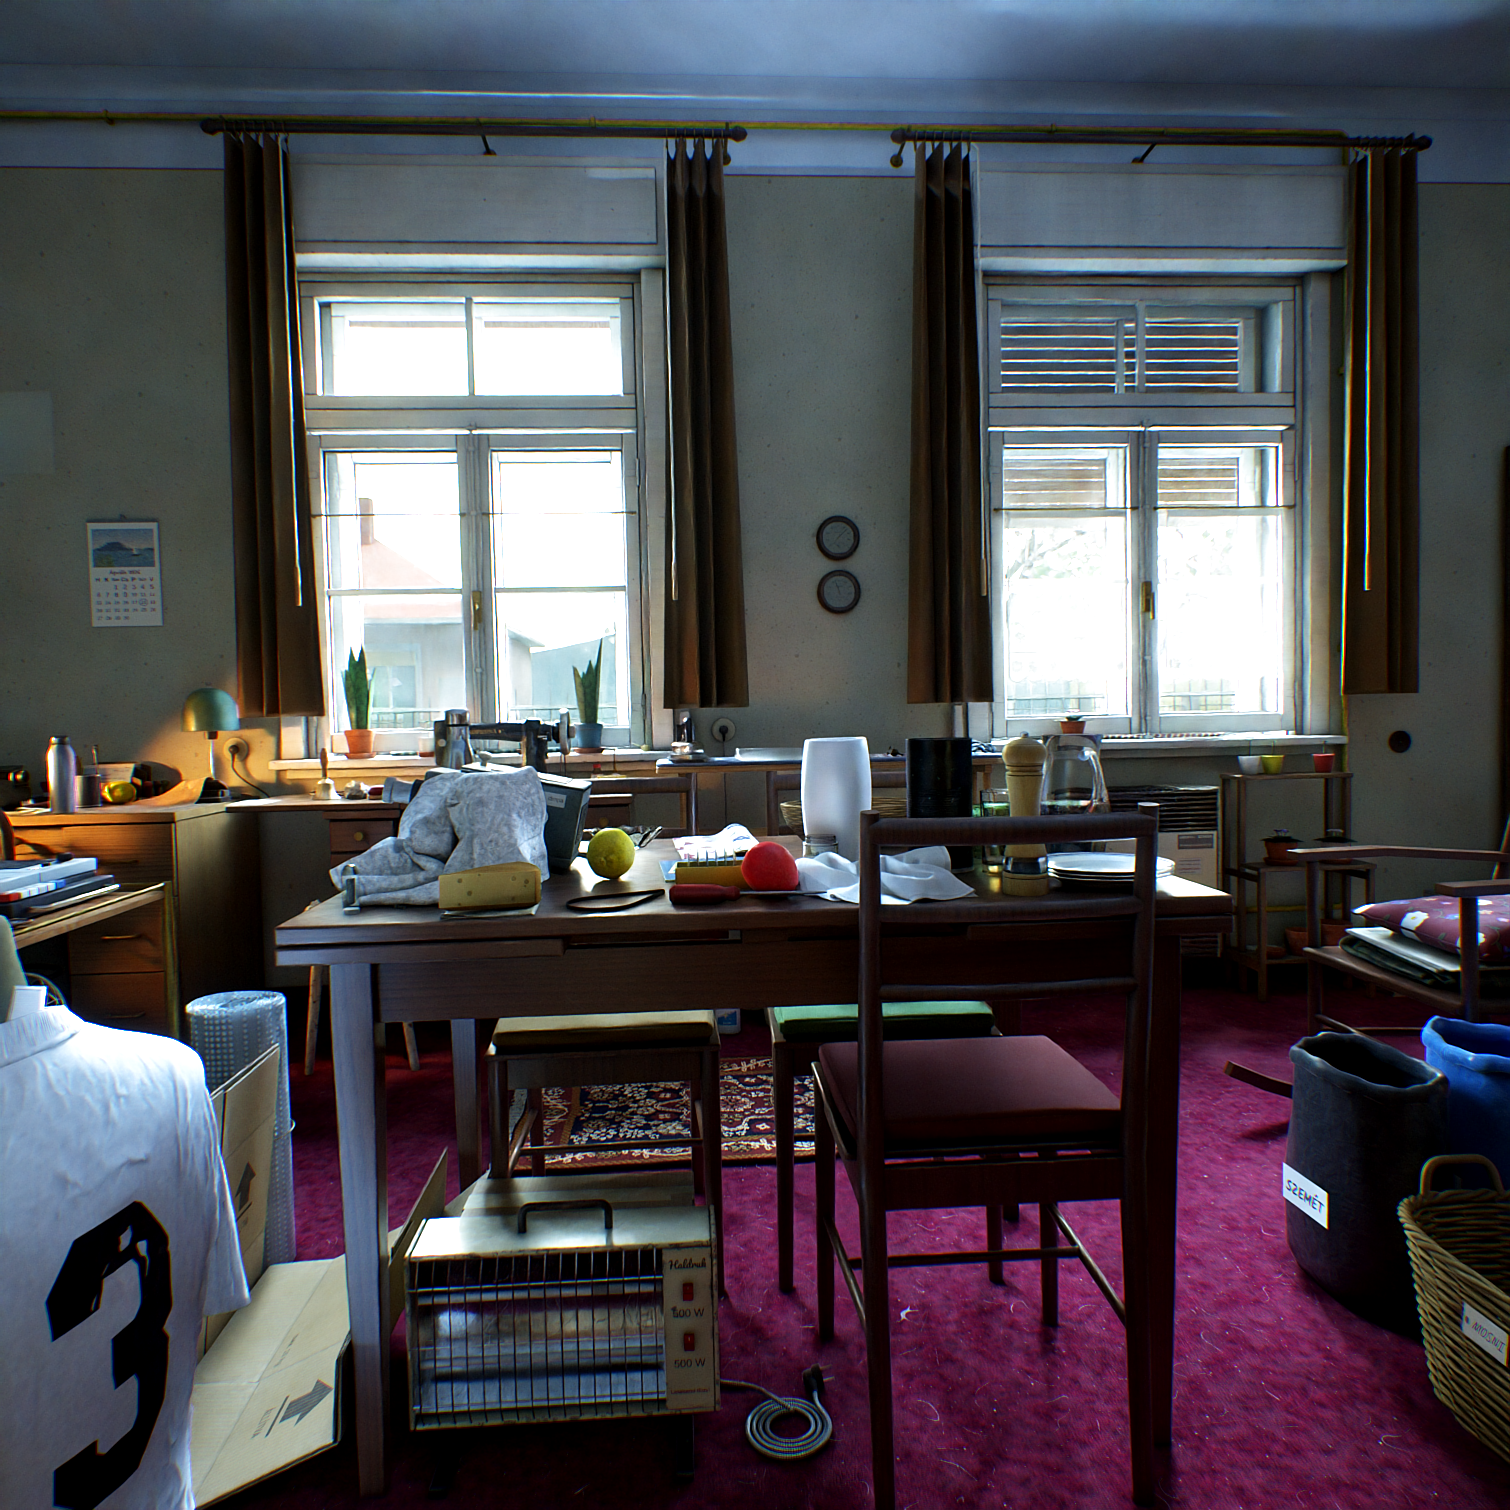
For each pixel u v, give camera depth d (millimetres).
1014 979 1404
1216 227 3673
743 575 3732
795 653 3755
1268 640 3877
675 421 3533
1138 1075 1330
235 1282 1099
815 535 3743
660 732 3722
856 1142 1379
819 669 3763
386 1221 1387
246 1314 1740
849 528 3736
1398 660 3613
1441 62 3603
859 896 1286
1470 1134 1766
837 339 3719
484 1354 1491
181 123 3548
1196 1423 1480
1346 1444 1431
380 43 3381
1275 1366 1603
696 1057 1824
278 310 3363
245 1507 1360
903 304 3729
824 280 3708
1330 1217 1748
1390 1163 1678
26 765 3601
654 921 1305
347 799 3239
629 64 3517
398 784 1679
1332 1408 1505
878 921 1282
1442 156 3834
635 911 1328
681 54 3470
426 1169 2372
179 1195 938
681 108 3652
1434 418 3872
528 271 3662
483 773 1506
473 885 1324
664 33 3361
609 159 3539
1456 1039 1947
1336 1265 1741
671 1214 1517
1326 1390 1544
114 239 3550
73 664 3597
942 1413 1512
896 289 3726
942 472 3502
